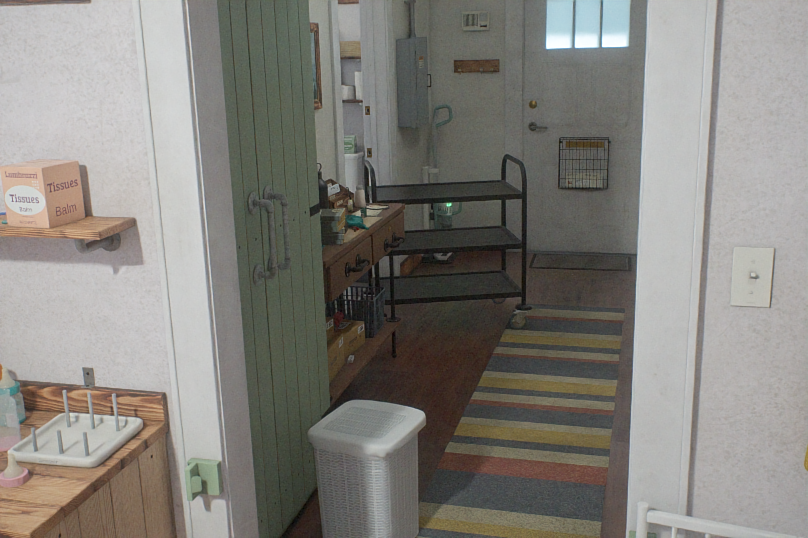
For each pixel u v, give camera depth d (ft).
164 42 6.036
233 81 8.217
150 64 6.105
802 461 5.686
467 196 16.223
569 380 14.430
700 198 5.373
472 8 21.584
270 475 9.426
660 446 5.855
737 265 5.463
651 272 5.579
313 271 10.401
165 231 6.409
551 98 21.625
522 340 16.331
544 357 15.461
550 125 21.813
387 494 9.365
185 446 6.846
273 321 9.333
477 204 22.799
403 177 20.165
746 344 5.589
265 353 9.169
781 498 5.784
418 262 21.635
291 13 9.460
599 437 12.412
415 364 15.345
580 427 12.736
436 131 21.531
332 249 12.098
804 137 5.197
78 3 6.182
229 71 8.131
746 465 5.788
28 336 7.028
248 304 8.728
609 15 20.874
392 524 9.524
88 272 6.728
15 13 6.329
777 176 5.290
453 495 10.987
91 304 6.795
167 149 6.237
